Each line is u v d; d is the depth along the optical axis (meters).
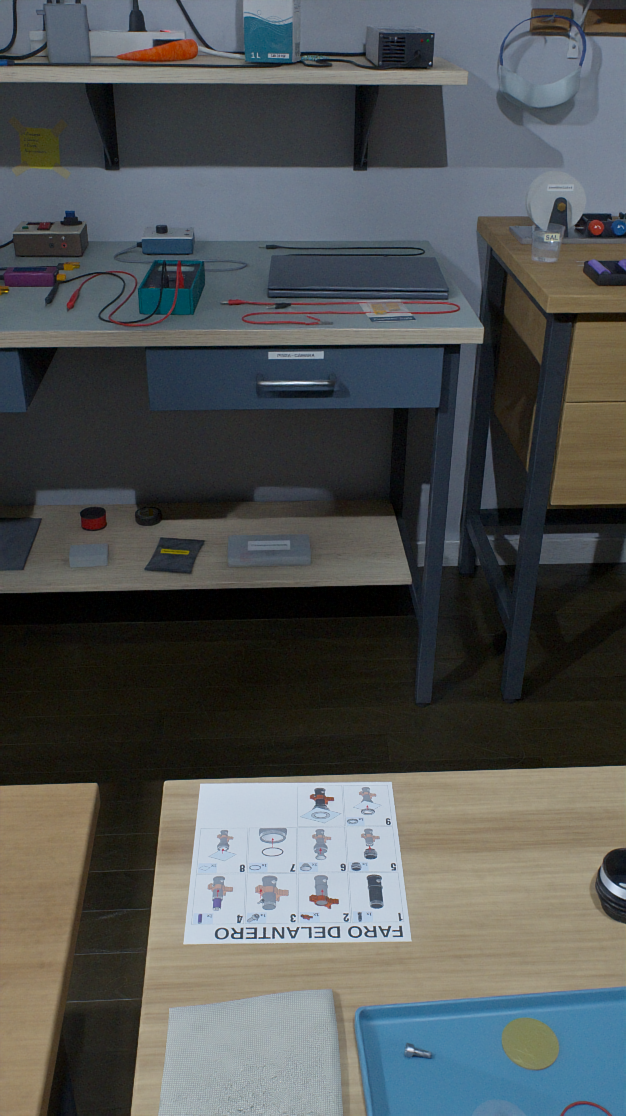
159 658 2.235
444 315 1.725
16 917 0.686
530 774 0.812
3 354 1.659
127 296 1.799
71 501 2.447
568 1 1.978
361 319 1.700
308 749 1.983
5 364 1.667
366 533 2.305
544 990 0.642
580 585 2.517
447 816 0.771
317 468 2.442
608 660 2.248
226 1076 0.585
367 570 2.166
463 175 2.127
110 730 2.025
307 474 2.448
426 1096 0.578
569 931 0.681
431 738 2.016
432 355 1.703
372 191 2.132
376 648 2.277
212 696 2.122
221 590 2.478
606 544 2.587
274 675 2.187
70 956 0.670
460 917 0.690
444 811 0.776
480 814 0.774
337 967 0.655
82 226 2.040
